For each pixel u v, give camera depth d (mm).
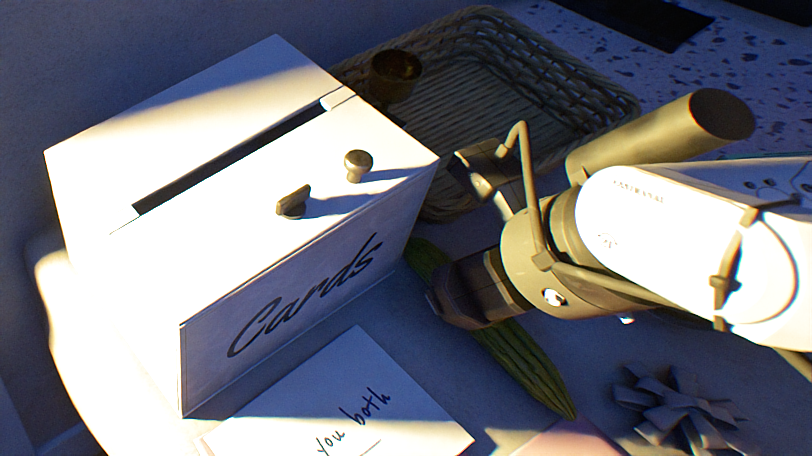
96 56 688
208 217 564
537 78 850
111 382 673
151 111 643
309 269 584
